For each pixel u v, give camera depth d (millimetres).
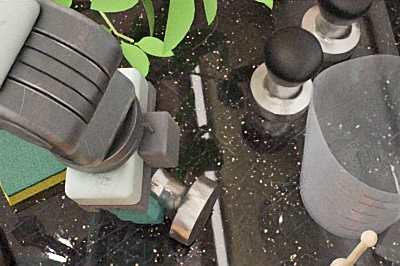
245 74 787
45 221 710
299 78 700
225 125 763
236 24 811
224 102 773
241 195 734
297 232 723
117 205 596
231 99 775
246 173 744
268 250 714
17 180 699
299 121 770
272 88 747
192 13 639
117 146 550
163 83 777
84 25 464
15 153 710
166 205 684
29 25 456
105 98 527
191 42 798
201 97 773
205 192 671
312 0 830
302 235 722
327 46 786
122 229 713
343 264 670
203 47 797
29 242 701
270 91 753
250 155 752
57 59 459
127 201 578
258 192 737
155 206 660
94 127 525
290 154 755
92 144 527
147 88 611
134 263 700
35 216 711
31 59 456
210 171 742
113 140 540
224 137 757
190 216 665
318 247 719
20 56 458
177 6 628
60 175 715
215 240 715
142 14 808
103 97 526
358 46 811
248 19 814
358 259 717
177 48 794
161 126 583
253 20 814
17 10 445
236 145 755
